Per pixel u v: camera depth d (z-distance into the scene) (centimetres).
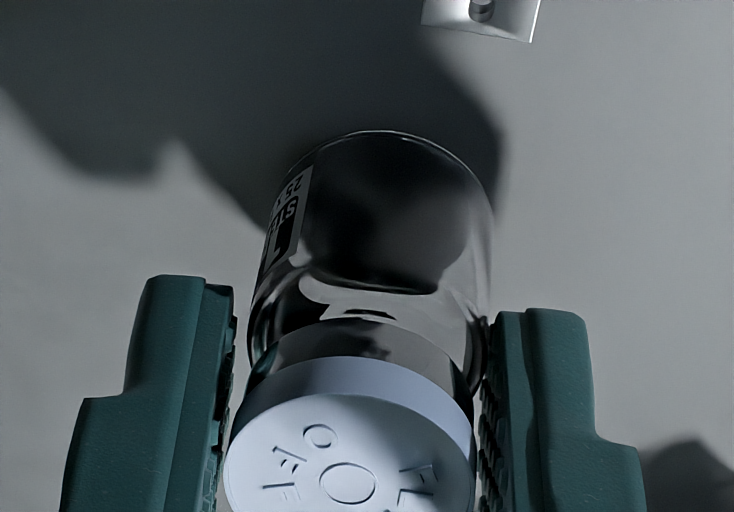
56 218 24.0
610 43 21.6
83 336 25.2
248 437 19.2
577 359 20.4
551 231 23.4
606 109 22.2
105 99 22.8
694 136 22.3
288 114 22.7
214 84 22.5
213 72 22.4
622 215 23.1
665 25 21.4
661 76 21.8
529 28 19.7
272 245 21.6
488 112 22.4
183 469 18.2
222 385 19.8
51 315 25.0
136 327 20.3
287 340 19.8
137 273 24.4
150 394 19.1
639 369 24.7
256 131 22.8
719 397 24.8
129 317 24.9
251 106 22.6
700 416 25.1
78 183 23.6
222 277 24.3
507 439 19.2
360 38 21.9
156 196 23.6
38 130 23.1
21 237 24.2
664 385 24.8
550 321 20.9
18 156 23.4
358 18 21.7
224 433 20.8
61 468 26.8
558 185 22.9
